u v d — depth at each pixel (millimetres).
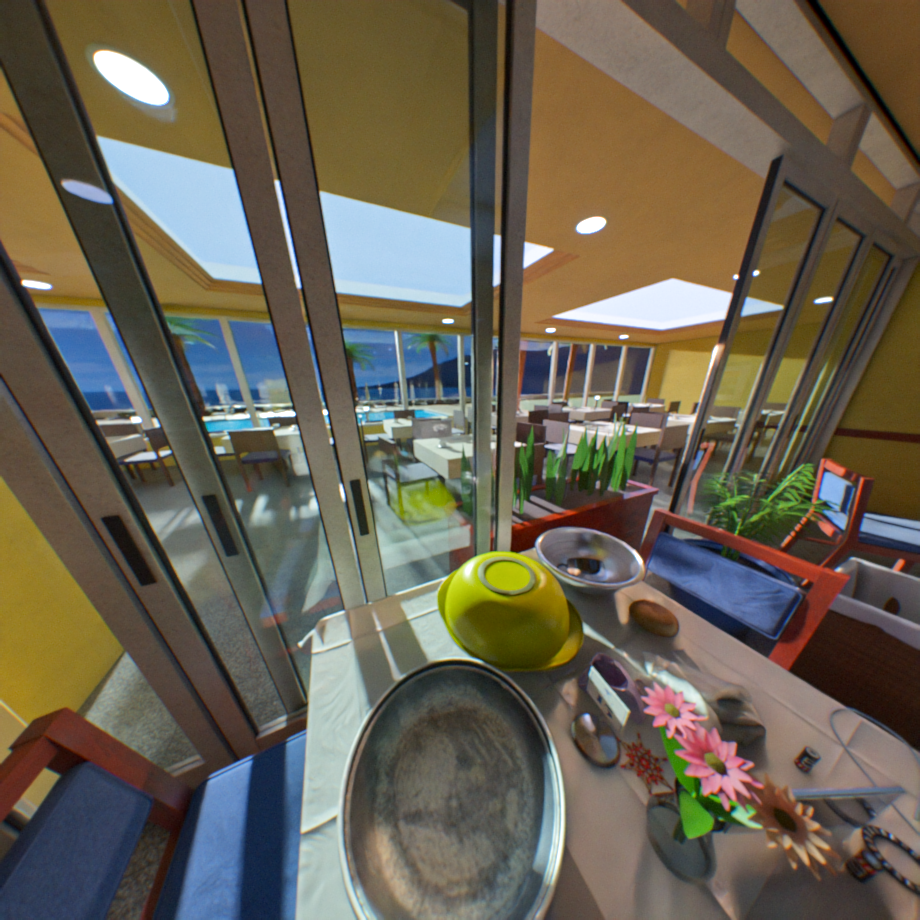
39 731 364
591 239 2090
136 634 581
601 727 432
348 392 606
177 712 673
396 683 448
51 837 332
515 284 691
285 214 477
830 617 910
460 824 341
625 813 350
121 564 532
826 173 1077
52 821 339
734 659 540
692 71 711
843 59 931
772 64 951
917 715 798
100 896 352
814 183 1085
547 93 1034
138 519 530
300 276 511
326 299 536
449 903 290
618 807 355
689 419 3997
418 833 335
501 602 518
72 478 466
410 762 398
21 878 302
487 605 519
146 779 455
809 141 974
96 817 374
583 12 594
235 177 442
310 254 504
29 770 342
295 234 487
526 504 1463
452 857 317
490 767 391
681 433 2684
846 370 2101
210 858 439
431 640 592
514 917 265
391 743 416
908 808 350
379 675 522
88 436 459
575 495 1570
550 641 502
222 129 421
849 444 2208
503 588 550
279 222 473
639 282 3007
